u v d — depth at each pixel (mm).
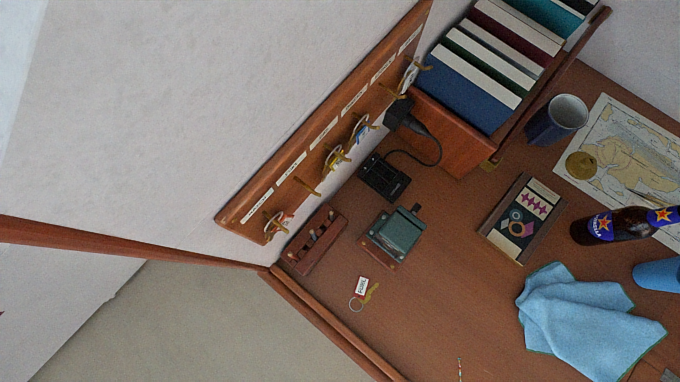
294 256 531
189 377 1365
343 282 651
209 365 1378
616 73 756
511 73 492
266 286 1460
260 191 294
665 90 716
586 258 667
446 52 501
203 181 227
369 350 599
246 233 341
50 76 107
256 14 164
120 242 192
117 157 151
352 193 697
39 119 113
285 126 276
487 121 529
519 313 637
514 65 526
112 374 1365
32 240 139
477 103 513
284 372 1374
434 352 620
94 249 176
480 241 674
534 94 761
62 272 1041
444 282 653
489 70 501
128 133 147
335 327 609
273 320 1425
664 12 615
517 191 685
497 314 638
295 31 200
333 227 616
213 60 160
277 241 543
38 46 99
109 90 126
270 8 169
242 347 1396
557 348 607
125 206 178
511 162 718
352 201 693
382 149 723
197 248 294
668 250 673
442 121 576
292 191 377
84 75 115
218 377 1366
